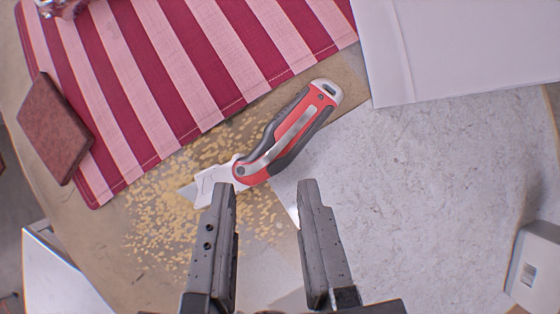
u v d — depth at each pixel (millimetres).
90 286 319
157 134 189
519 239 206
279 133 174
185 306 71
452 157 202
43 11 147
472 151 203
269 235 204
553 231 173
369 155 199
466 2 72
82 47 179
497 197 209
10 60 178
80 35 177
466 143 202
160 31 181
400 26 127
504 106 200
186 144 195
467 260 214
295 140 173
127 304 207
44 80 168
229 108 189
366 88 196
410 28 117
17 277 1124
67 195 195
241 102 189
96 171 189
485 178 206
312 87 176
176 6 180
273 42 186
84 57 180
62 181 177
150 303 208
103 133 187
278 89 194
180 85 186
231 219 112
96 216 198
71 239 199
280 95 194
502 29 60
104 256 202
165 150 190
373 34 164
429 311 218
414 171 202
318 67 193
